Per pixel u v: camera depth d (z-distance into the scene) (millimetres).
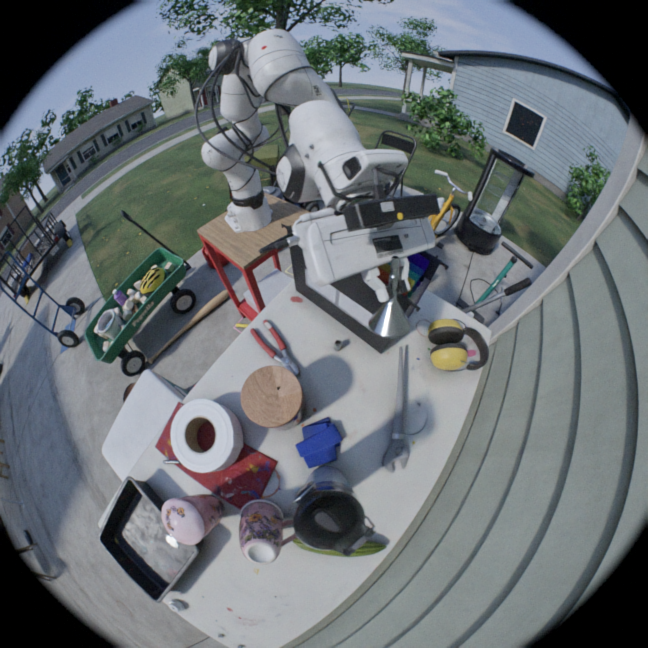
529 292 489
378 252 266
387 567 340
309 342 555
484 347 517
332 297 516
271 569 296
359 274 392
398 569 299
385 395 491
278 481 401
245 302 1333
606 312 173
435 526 336
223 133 272
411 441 439
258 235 786
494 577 115
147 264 1331
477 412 503
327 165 235
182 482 382
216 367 521
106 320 1085
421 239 288
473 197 1514
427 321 584
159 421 768
